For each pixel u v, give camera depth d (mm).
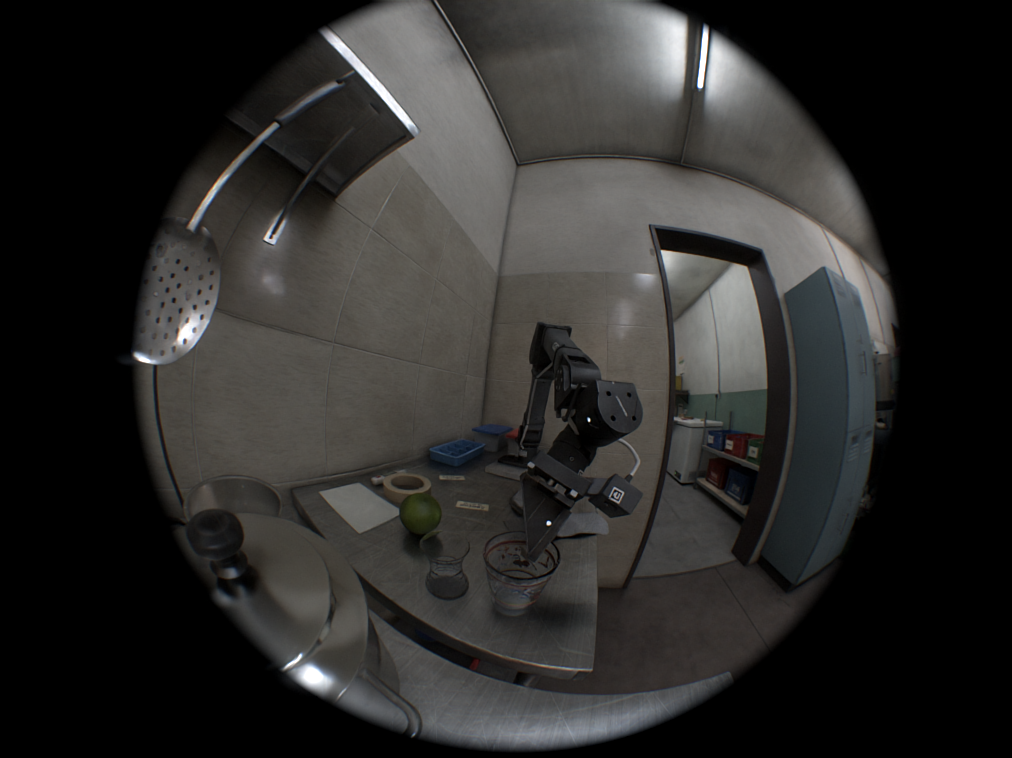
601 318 968
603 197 1068
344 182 248
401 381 558
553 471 208
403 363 564
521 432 631
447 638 84
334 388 354
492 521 338
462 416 891
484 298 1033
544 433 967
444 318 740
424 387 657
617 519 781
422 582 155
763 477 584
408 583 146
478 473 582
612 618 452
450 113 492
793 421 476
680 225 885
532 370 591
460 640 81
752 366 1431
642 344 889
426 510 255
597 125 839
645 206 971
